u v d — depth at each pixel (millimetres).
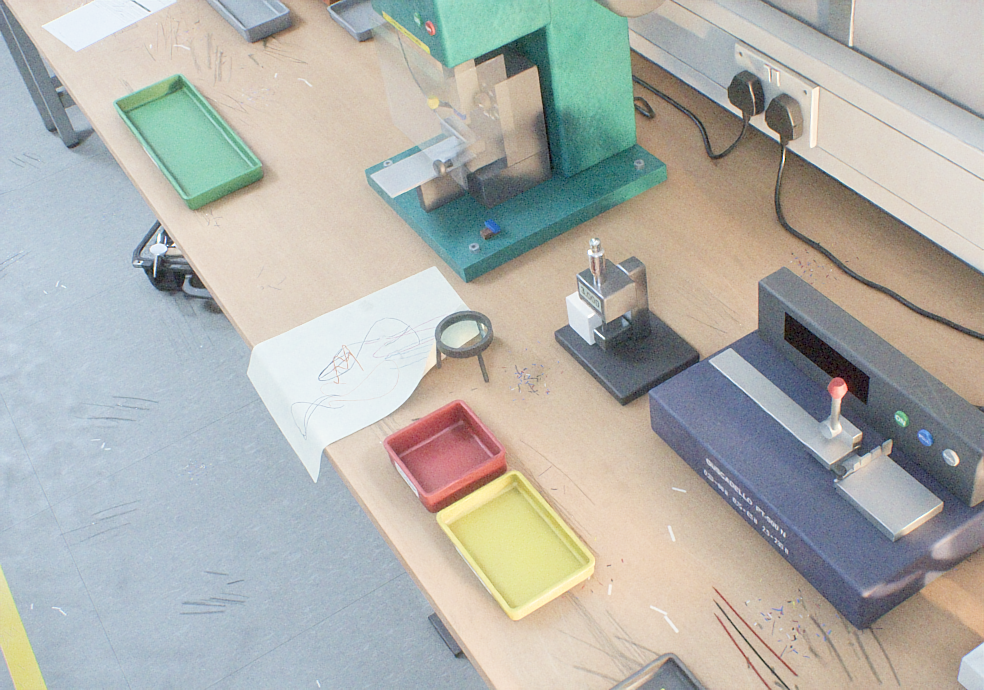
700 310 1469
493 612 1210
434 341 1438
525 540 1262
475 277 1571
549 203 1620
